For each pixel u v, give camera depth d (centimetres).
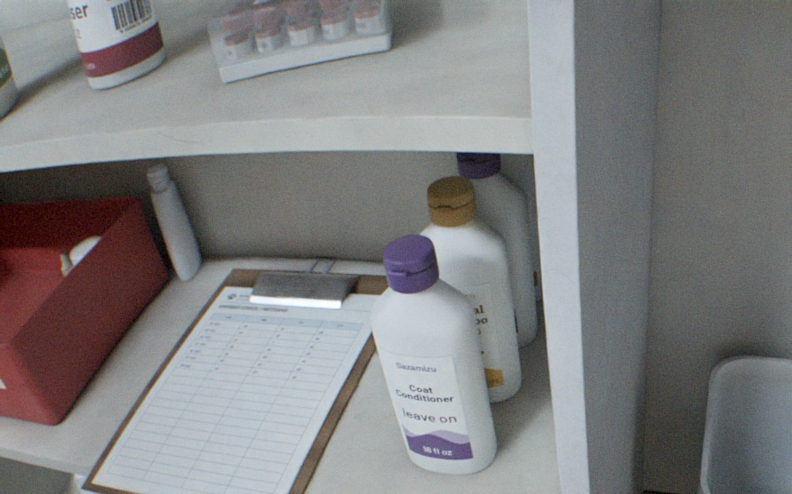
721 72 60.9
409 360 48.7
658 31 56.3
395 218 72.5
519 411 62.5
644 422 90.6
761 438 87.9
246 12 34.2
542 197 32.2
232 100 33.0
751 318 80.1
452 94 32.5
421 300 46.4
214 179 69.6
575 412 41.8
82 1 31.3
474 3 43.3
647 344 82.6
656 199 70.7
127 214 64.0
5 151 31.7
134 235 65.7
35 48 46.3
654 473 99.9
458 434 53.9
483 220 57.5
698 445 95.2
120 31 33.9
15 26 54.2
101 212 67.2
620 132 42.7
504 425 61.3
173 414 59.1
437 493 56.1
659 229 73.1
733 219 71.6
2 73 33.8
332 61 36.2
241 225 73.9
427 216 72.1
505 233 58.7
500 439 60.3
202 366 63.5
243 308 69.5
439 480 57.0
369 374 64.6
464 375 50.5
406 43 37.9
